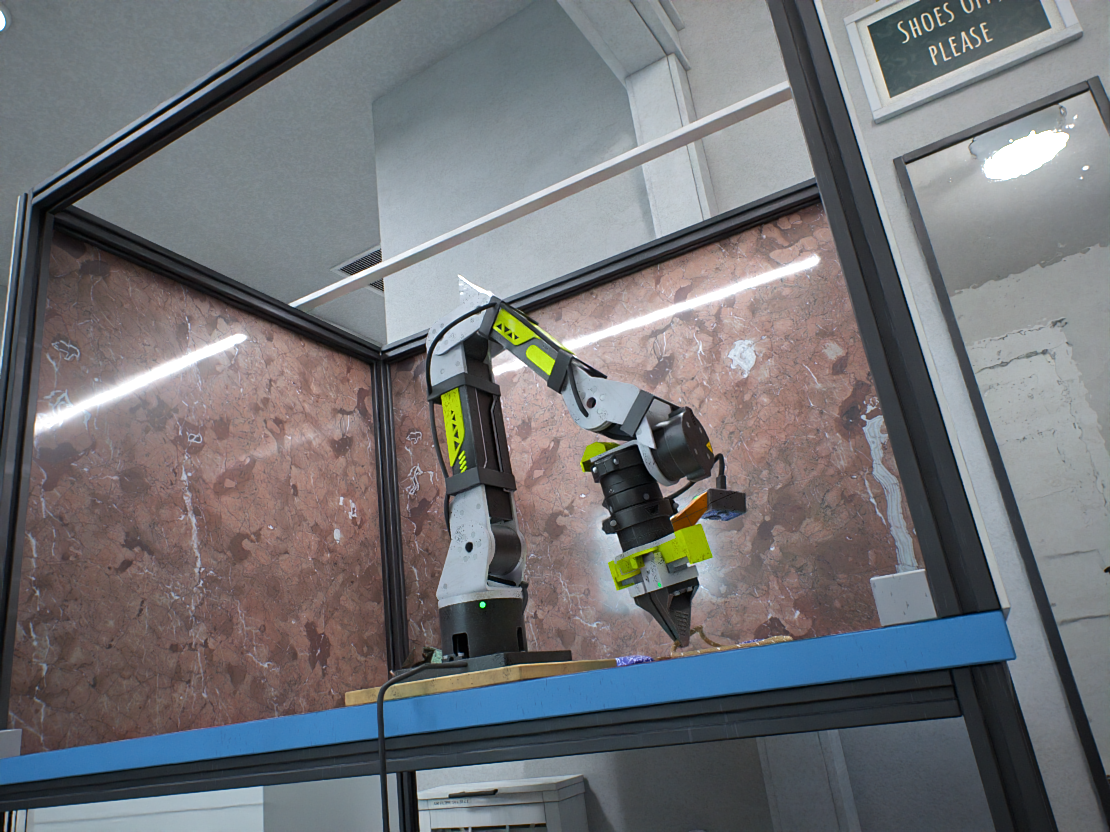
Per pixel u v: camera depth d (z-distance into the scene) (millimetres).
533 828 1896
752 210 1726
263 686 1576
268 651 1610
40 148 2997
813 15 724
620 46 2144
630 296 1861
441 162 2722
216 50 2676
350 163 3303
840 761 1635
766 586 1558
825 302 1632
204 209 3465
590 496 1790
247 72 1160
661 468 768
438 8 2632
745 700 624
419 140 2806
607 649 1686
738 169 2114
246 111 2954
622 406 791
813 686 603
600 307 1894
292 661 1657
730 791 1778
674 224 2063
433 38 2746
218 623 1524
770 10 747
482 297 936
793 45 727
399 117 2891
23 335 1300
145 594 1409
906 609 577
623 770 1917
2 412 1262
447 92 2785
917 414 611
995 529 1621
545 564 1805
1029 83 1777
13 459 1234
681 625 766
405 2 2593
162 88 2800
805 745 1626
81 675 1275
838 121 688
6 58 2599
